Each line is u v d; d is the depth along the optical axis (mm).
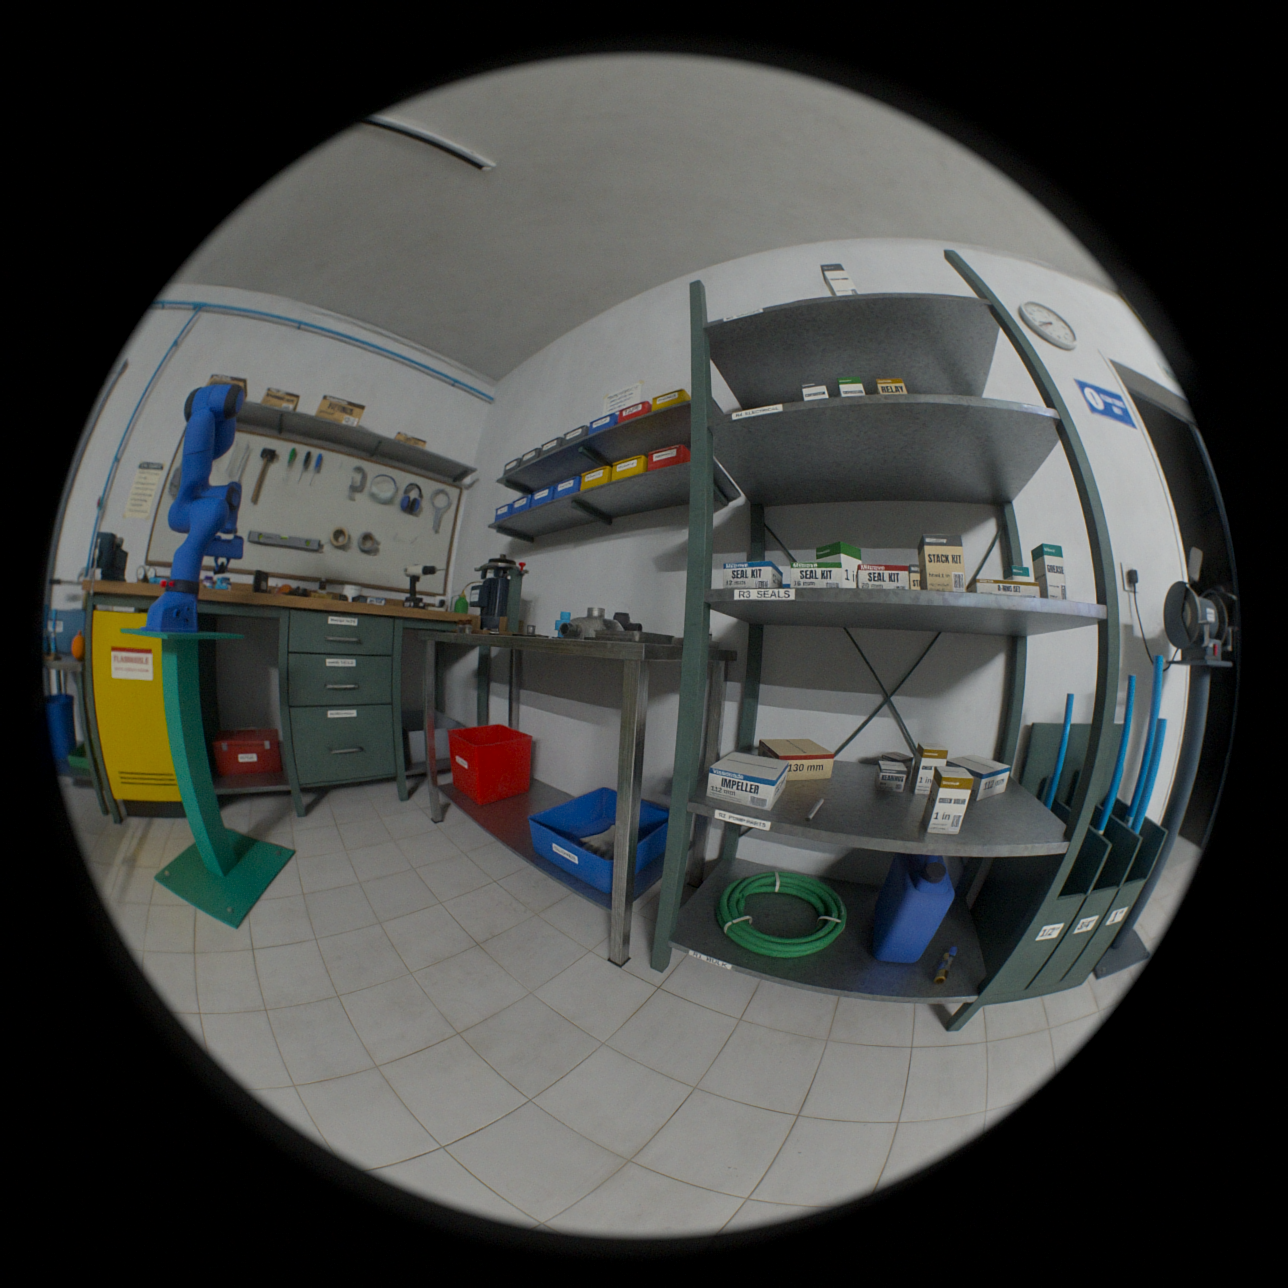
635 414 956
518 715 1550
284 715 806
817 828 448
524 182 422
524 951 598
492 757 1115
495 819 997
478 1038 300
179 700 299
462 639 924
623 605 1222
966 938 338
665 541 1135
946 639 648
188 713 331
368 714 1124
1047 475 406
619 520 1252
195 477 256
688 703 583
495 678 1671
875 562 763
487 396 1952
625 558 1227
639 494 1036
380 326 1132
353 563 1452
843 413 451
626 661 610
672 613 1110
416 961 454
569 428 1466
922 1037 187
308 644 902
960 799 342
